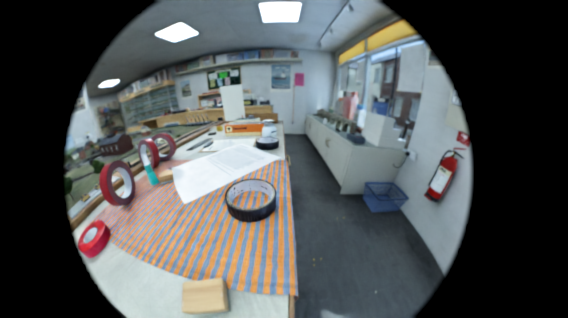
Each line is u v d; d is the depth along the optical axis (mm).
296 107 3646
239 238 180
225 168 363
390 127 1095
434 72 585
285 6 1157
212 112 2143
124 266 116
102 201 220
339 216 1237
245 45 2590
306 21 1512
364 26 1273
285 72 3184
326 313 560
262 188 266
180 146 562
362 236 1008
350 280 713
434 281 468
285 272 135
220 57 2920
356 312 524
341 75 2821
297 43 2476
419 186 969
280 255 154
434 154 784
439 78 555
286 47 2766
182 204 238
